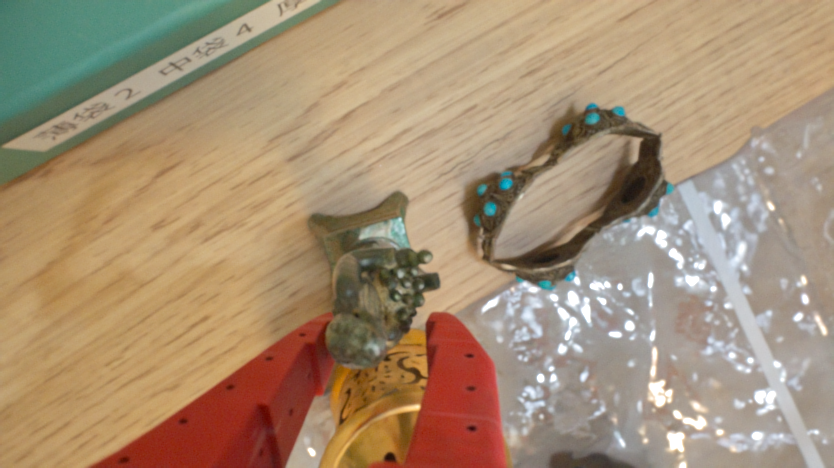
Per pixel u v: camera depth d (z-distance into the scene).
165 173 0.189
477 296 0.211
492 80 0.201
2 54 0.129
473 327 0.212
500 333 0.214
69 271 0.189
